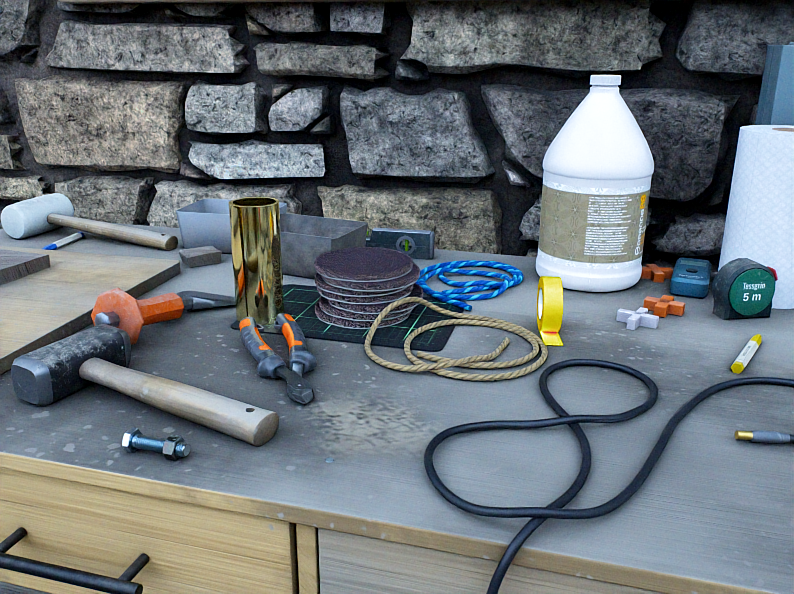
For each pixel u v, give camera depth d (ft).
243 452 2.091
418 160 4.307
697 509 1.849
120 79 4.793
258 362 2.597
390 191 4.485
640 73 3.999
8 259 3.462
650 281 3.604
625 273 3.406
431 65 4.118
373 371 2.607
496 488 1.930
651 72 3.971
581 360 2.649
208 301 3.149
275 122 4.468
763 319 3.119
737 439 2.176
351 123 4.356
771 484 1.955
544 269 3.527
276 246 2.943
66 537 2.161
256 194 4.687
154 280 3.455
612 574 1.664
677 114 3.849
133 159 4.892
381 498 1.885
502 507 1.760
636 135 3.280
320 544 1.905
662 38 3.905
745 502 1.878
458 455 2.083
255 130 4.543
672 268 3.813
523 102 4.085
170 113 4.719
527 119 4.108
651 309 3.201
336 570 1.917
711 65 3.720
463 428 2.178
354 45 4.240
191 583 2.078
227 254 4.011
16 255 3.521
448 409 2.342
